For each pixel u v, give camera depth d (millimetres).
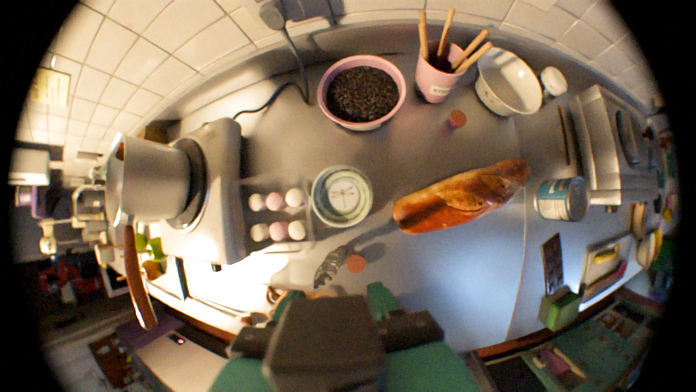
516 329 237
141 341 944
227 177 274
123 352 854
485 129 247
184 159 244
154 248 328
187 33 156
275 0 135
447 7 161
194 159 258
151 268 363
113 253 552
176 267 367
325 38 230
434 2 158
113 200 170
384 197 284
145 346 901
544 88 186
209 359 1084
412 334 63
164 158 202
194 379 805
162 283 413
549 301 220
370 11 195
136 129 355
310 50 256
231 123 276
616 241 155
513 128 235
